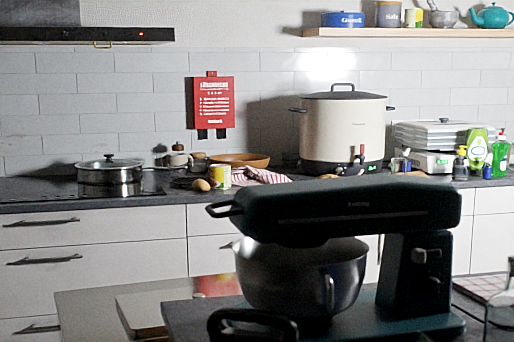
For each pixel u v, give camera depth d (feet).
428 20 9.819
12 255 7.464
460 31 9.542
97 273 7.748
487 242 8.985
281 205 3.437
